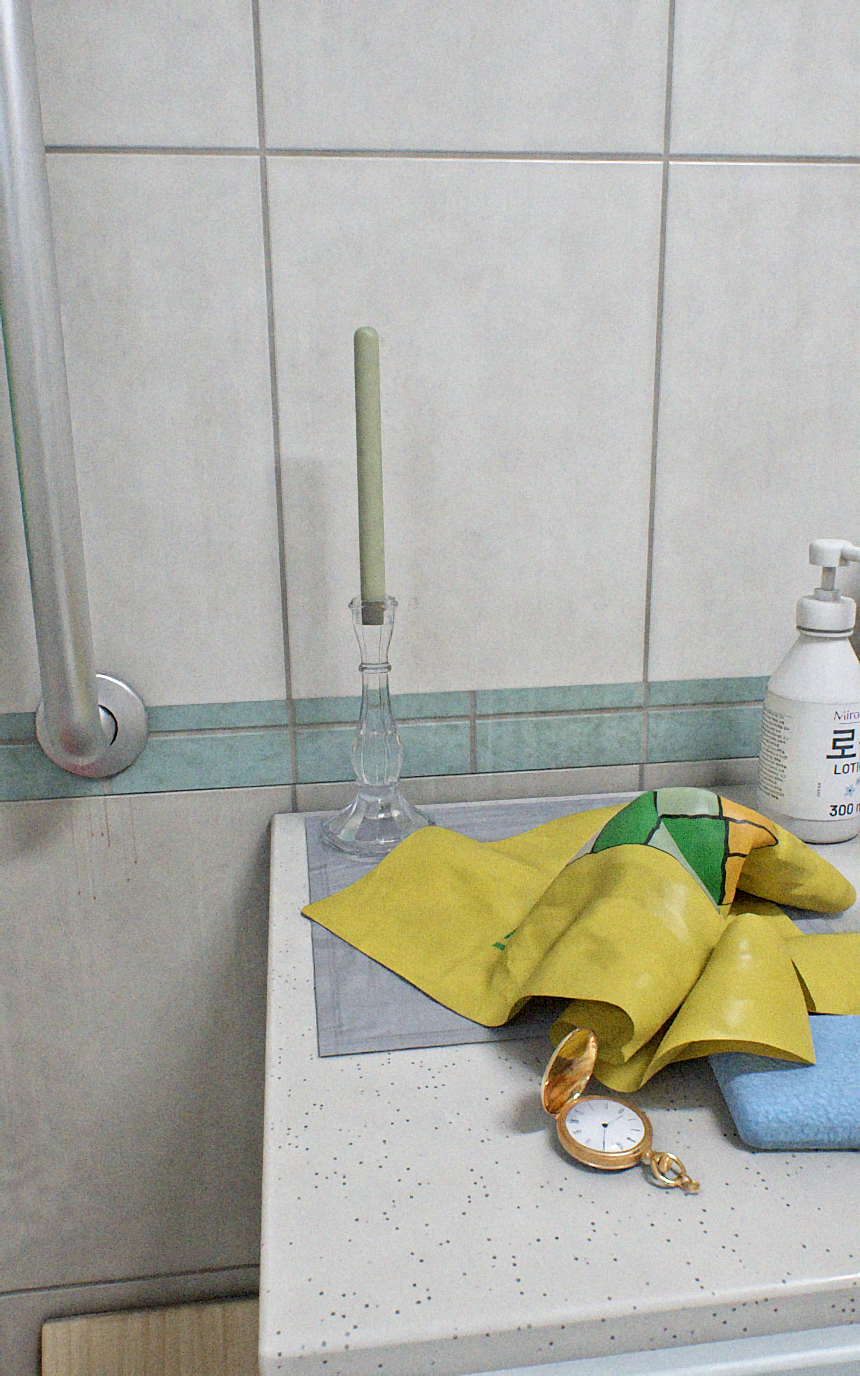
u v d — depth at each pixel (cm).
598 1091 43.0
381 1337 32.0
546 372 68.0
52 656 61.0
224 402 65.9
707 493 71.4
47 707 62.2
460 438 68.3
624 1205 36.9
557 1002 49.1
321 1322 32.4
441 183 64.3
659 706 74.8
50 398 57.7
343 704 71.7
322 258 64.5
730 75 64.9
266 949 75.6
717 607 73.6
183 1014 76.1
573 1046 40.9
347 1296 33.4
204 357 65.1
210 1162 79.4
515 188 65.0
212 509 67.4
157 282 63.6
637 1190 37.6
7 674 68.4
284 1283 33.9
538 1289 33.5
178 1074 77.2
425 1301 33.1
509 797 75.1
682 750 75.9
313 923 56.9
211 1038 76.8
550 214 65.6
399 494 68.7
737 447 70.9
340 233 64.3
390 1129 41.0
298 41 61.4
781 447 71.3
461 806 73.4
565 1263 34.5
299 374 66.0
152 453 66.1
